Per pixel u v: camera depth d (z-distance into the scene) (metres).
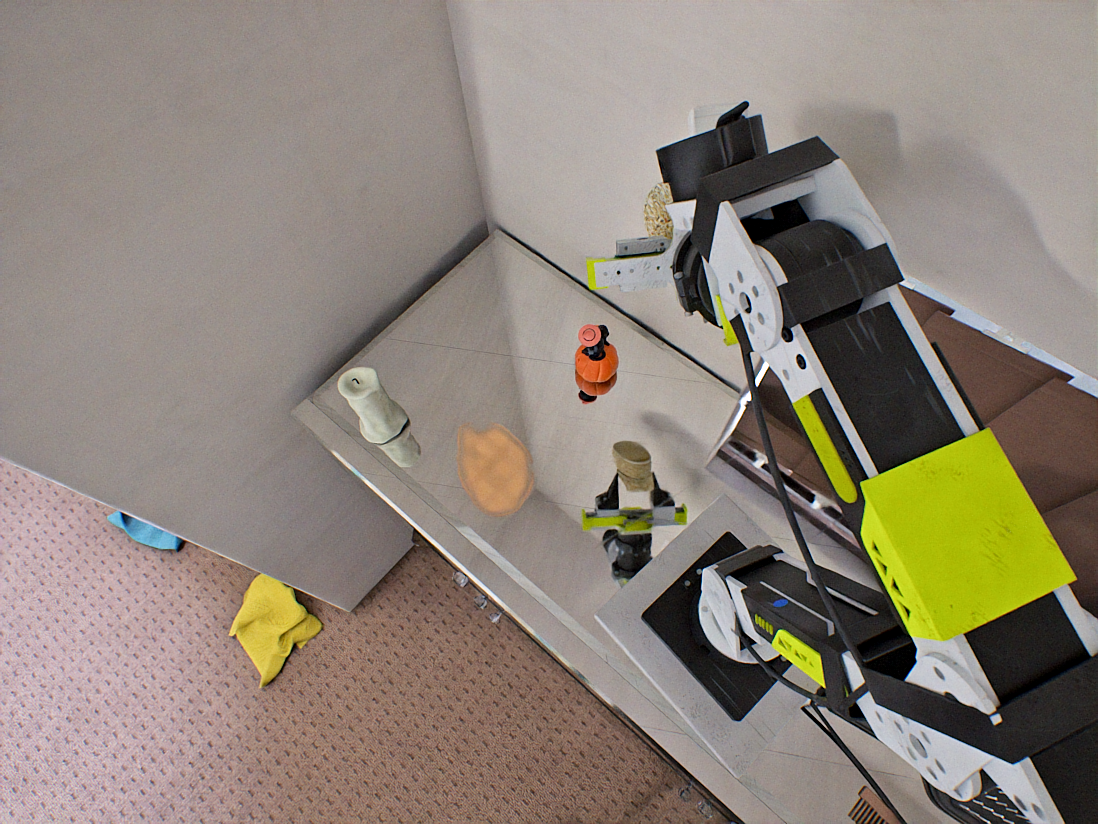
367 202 0.779
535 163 0.799
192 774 1.393
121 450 0.714
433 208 0.882
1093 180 0.408
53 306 0.564
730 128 0.345
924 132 0.455
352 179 0.740
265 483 0.958
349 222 0.776
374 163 0.751
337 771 1.390
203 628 1.518
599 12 0.568
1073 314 0.479
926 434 0.306
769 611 0.483
